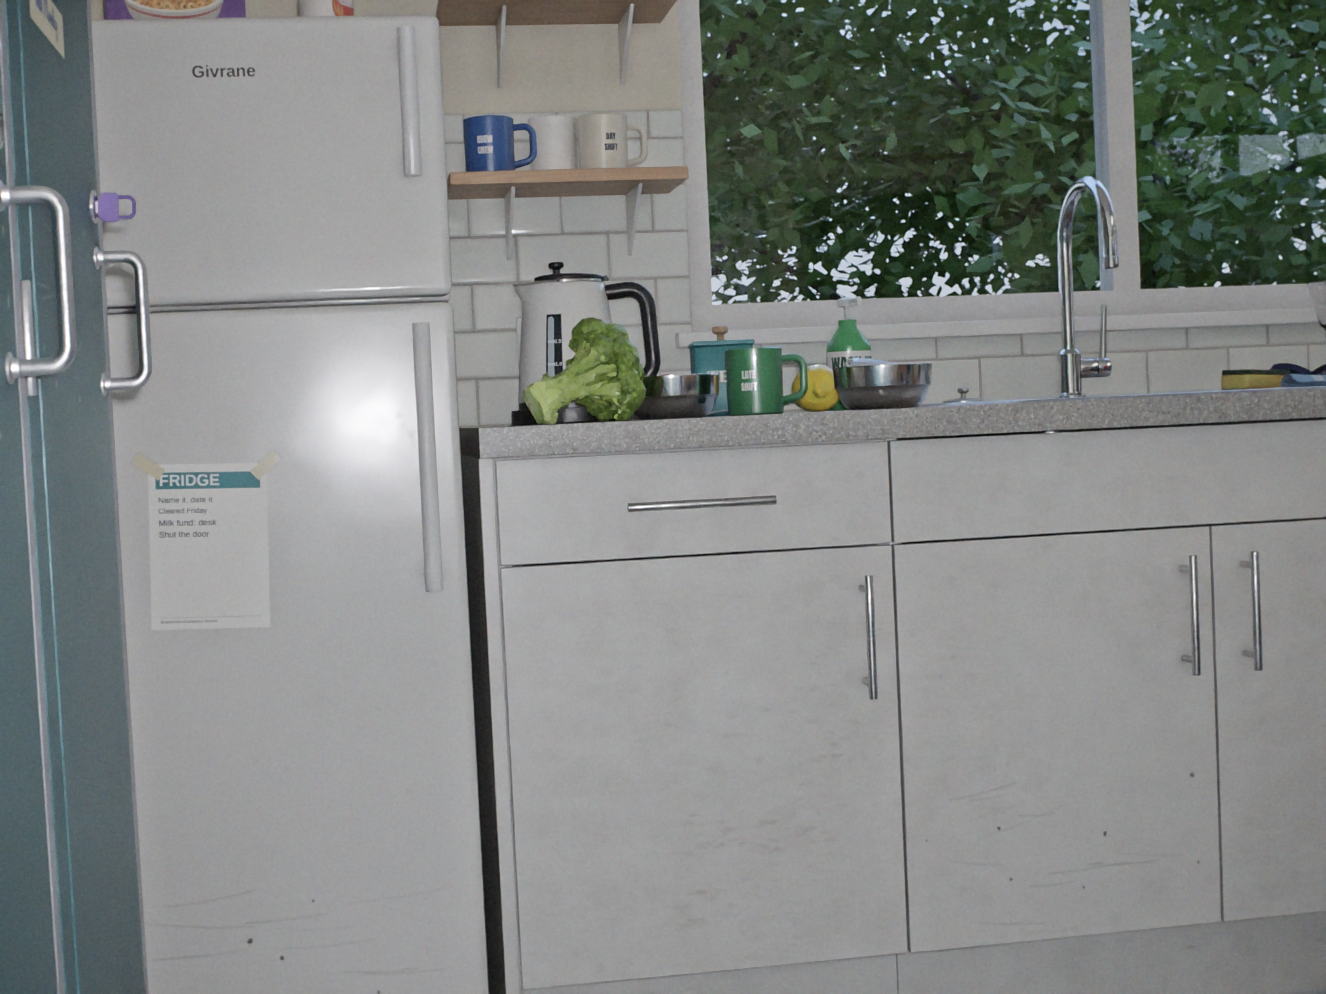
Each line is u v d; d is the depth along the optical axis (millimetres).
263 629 2352
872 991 2617
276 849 2364
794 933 2528
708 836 2504
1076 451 2568
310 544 2357
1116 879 2600
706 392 2610
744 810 2510
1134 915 2607
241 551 2343
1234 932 2702
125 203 2306
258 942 2365
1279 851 2639
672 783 2493
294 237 2341
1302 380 2853
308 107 2337
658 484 2475
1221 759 2619
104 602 1395
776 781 2516
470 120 2859
